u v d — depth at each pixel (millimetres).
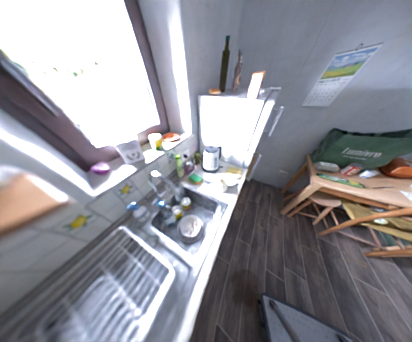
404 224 1185
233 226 1533
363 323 1067
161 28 671
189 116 946
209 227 827
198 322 997
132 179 651
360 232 1537
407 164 1138
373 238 1368
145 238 630
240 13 1128
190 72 784
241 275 1184
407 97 1052
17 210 267
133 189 681
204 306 1048
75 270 550
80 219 510
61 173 426
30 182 324
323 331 892
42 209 266
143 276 522
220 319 1006
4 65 395
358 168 1121
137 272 530
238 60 877
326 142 1259
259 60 1222
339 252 1369
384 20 933
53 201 279
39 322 470
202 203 907
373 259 1355
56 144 535
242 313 1029
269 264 1252
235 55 1282
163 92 872
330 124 1266
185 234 749
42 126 497
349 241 1455
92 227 563
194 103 930
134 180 665
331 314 1071
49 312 481
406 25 926
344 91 1118
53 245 478
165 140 906
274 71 1213
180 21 639
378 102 1099
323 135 1337
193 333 967
